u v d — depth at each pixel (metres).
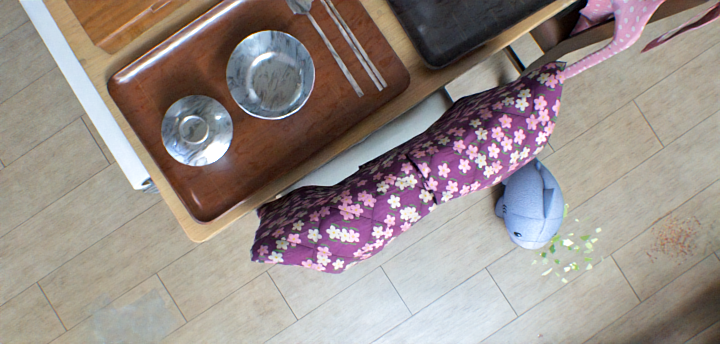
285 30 0.826
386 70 0.823
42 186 1.551
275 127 0.819
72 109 1.561
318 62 0.824
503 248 1.546
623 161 1.557
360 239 0.665
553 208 1.331
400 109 0.828
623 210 1.551
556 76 0.671
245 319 1.536
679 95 1.565
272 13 0.827
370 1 0.835
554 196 1.285
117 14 0.775
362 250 0.679
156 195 1.551
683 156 1.558
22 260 1.542
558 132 1.560
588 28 1.017
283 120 0.820
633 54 1.570
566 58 1.569
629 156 1.558
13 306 1.536
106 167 1.555
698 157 1.558
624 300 1.540
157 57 0.819
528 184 1.362
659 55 1.570
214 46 0.824
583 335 1.536
